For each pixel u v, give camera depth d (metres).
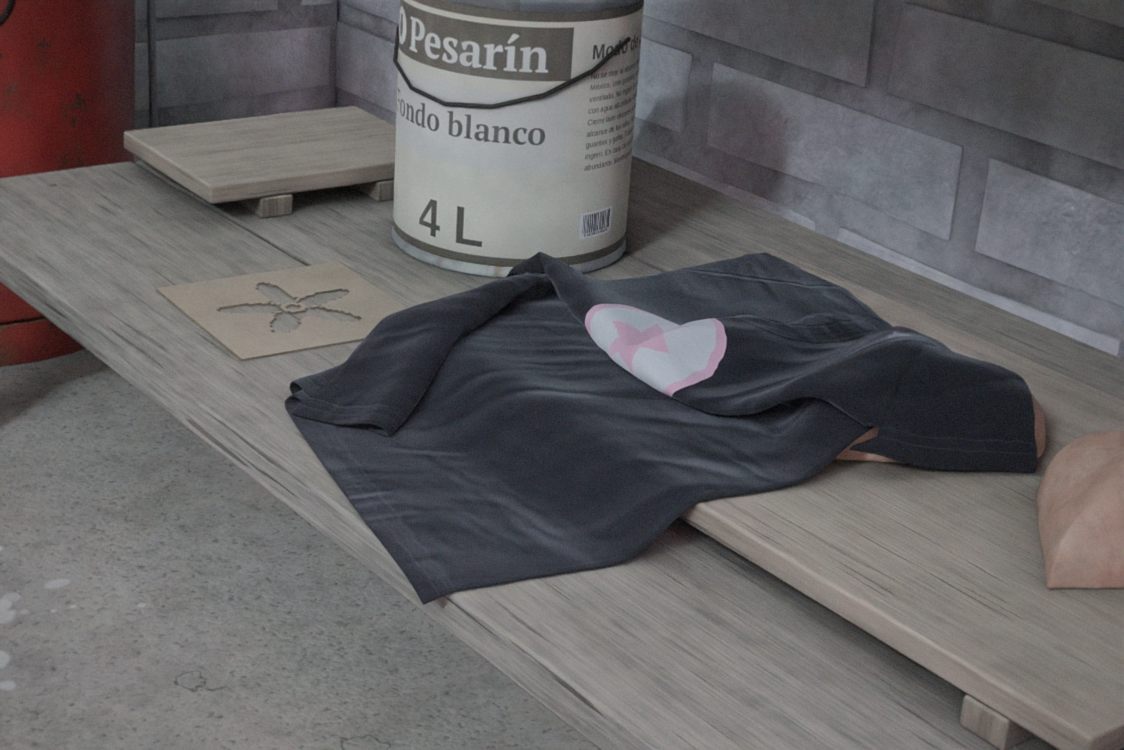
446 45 1.254
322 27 2.078
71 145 1.580
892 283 1.343
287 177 1.384
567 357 1.089
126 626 1.242
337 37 2.092
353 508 0.975
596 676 0.842
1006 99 1.379
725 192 1.639
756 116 1.591
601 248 1.323
